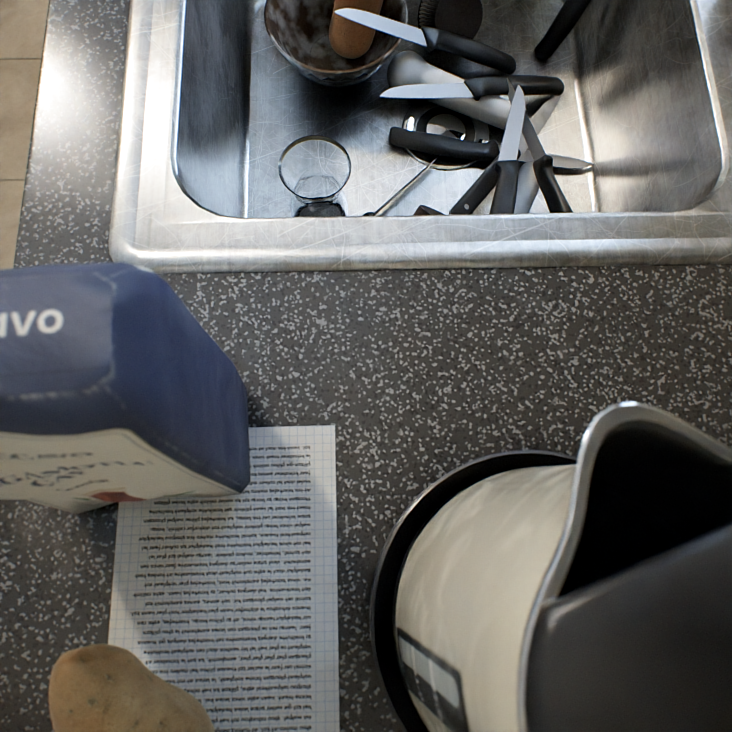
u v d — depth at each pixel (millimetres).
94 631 345
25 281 185
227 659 342
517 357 393
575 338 397
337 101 653
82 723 259
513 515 212
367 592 353
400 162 635
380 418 381
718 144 442
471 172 634
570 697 141
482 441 378
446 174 633
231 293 400
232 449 302
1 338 180
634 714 138
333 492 367
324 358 390
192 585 352
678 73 489
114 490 276
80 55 447
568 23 627
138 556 355
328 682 340
